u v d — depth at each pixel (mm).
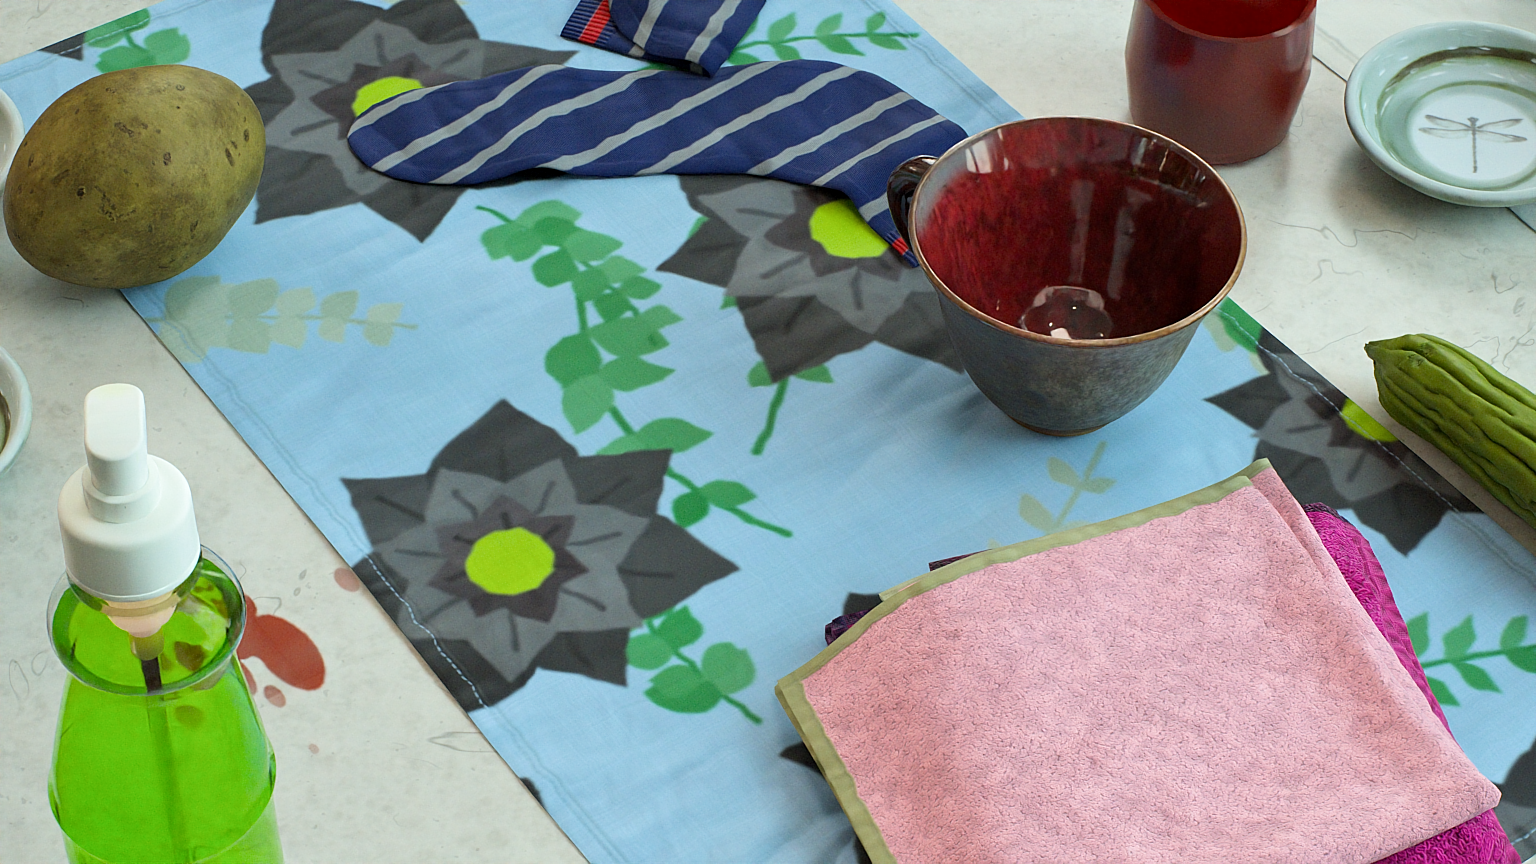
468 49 1363
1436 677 1162
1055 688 1097
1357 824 1053
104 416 907
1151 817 1064
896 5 1386
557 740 1137
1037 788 1073
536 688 1151
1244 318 1273
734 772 1130
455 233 1294
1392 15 1388
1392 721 1084
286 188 1308
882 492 1212
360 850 1107
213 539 1193
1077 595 1123
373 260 1283
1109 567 1131
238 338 1255
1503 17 1389
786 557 1191
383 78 1350
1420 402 1215
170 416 1230
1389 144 1322
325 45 1363
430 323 1262
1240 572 1131
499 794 1123
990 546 1197
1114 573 1129
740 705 1148
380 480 1211
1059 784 1073
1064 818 1065
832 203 1309
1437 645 1172
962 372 1252
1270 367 1257
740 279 1281
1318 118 1348
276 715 1142
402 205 1303
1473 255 1299
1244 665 1105
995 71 1362
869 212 1301
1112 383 1182
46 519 1197
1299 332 1270
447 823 1115
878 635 1126
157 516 914
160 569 918
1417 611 1181
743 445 1226
